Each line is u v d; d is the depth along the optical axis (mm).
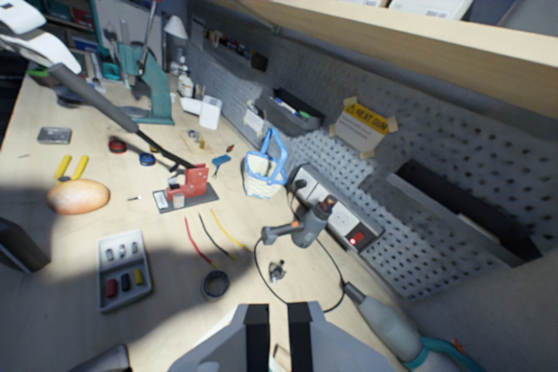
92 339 278
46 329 269
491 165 342
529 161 310
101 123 677
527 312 357
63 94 675
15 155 459
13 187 401
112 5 1226
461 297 428
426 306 486
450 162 383
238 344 59
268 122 789
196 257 428
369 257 554
